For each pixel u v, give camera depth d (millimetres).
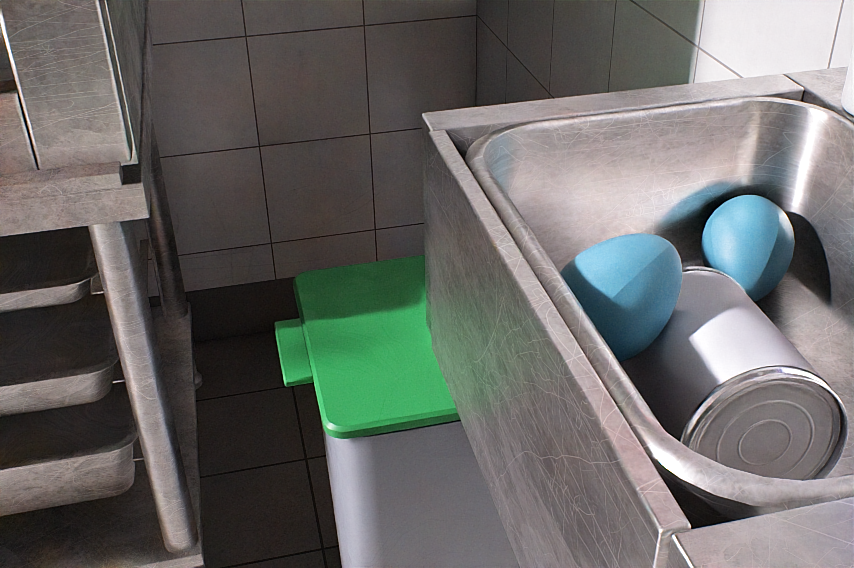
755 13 819
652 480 339
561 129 606
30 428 1342
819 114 613
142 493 1320
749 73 841
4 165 827
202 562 1235
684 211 663
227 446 1631
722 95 638
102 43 792
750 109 630
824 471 464
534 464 461
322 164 1748
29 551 1237
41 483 1178
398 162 1782
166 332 1640
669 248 485
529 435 463
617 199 644
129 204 931
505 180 612
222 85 1628
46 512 1293
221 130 1670
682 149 635
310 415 1695
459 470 892
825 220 625
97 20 782
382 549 928
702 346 466
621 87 1112
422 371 884
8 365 1210
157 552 1231
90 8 776
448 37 1676
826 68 734
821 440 457
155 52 1573
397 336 930
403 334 933
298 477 1566
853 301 608
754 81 658
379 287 1004
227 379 1785
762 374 436
